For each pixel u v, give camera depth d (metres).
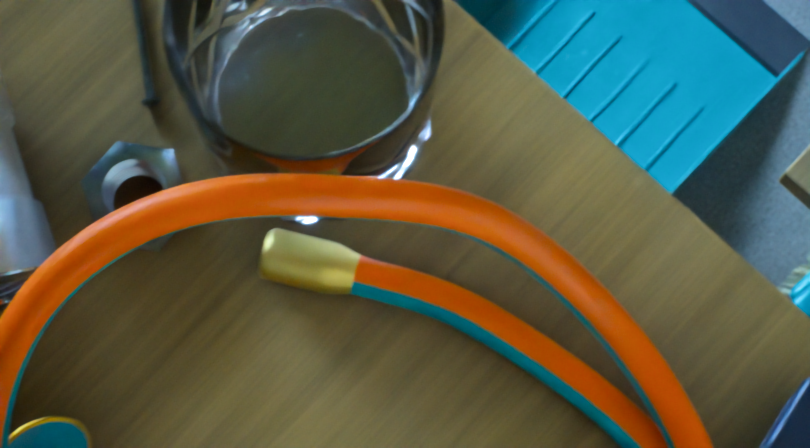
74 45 0.616
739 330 0.598
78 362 0.593
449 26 0.619
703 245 0.604
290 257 0.584
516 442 0.589
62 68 0.615
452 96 0.614
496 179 0.608
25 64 0.615
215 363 0.593
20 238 0.560
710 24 1.562
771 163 1.541
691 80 1.552
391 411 0.591
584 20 1.562
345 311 0.598
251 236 0.603
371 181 0.530
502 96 0.614
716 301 0.600
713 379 0.594
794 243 1.526
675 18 1.563
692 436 0.566
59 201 0.605
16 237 0.560
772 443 0.569
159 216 0.521
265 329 0.596
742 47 1.557
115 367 0.593
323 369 0.593
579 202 0.606
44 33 0.617
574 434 0.590
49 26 0.618
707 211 1.531
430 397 0.592
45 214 0.604
